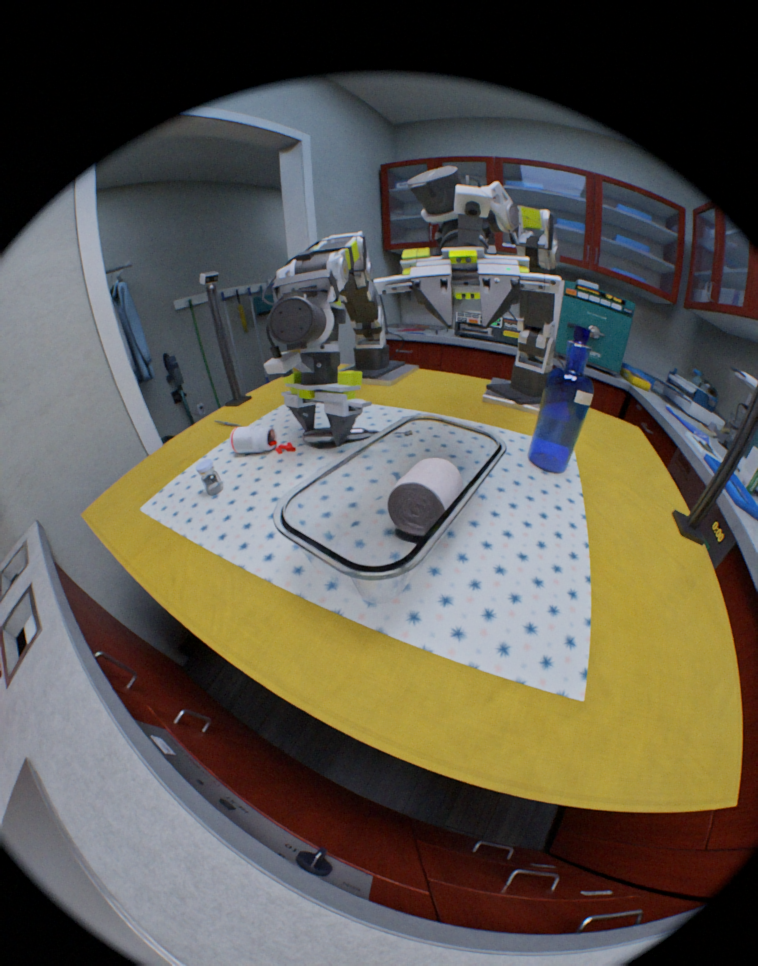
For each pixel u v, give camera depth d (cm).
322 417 54.9
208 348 190.8
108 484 59.7
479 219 15.6
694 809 7.8
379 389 66.3
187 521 35.2
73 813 7.8
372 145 51.7
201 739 38.8
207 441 53.2
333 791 58.0
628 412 107.4
